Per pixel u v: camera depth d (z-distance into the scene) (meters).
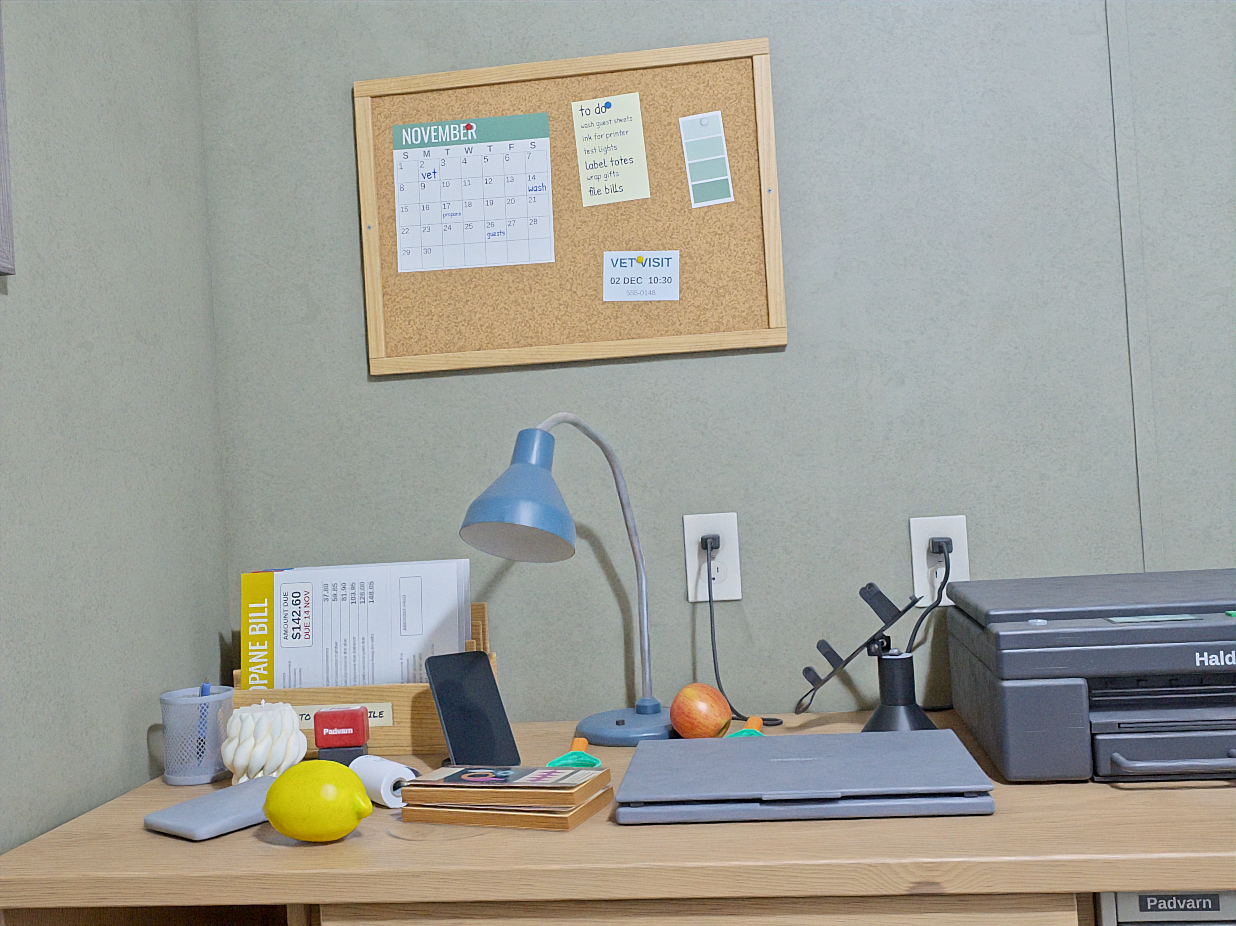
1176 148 1.529
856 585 1.577
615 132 1.614
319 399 1.676
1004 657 1.161
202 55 1.703
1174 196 1.529
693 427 1.607
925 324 1.568
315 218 1.679
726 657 1.599
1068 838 0.997
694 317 1.599
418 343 1.648
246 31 1.694
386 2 1.668
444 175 1.645
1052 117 1.550
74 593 1.323
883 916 0.988
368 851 1.080
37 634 1.254
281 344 1.684
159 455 1.524
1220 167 1.522
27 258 1.277
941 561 1.556
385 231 1.656
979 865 0.964
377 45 1.669
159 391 1.534
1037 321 1.550
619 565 1.618
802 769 1.163
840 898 0.992
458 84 1.637
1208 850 0.947
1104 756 1.146
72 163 1.372
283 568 1.681
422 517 1.655
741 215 1.592
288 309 1.683
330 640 1.514
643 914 1.014
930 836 1.025
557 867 1.009
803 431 1.588
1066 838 0.997
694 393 1.607
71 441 1.336
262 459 1.686
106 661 1.377
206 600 1.623
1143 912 0.972
